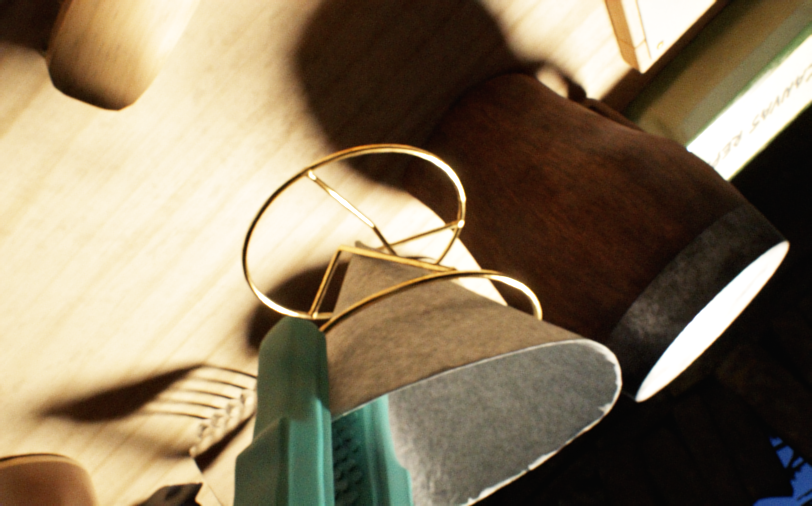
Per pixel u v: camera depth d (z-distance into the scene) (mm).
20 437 333
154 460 421
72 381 326
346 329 177
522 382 224
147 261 300
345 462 144
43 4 202
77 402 340
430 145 350
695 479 997
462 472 229
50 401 327
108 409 358
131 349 335
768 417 987
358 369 153
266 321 387
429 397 232
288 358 144
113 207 269
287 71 272
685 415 1020
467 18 311
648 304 265
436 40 309
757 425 989
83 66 195
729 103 415
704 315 263
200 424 399
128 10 189
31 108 222
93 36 189
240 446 360
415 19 293
